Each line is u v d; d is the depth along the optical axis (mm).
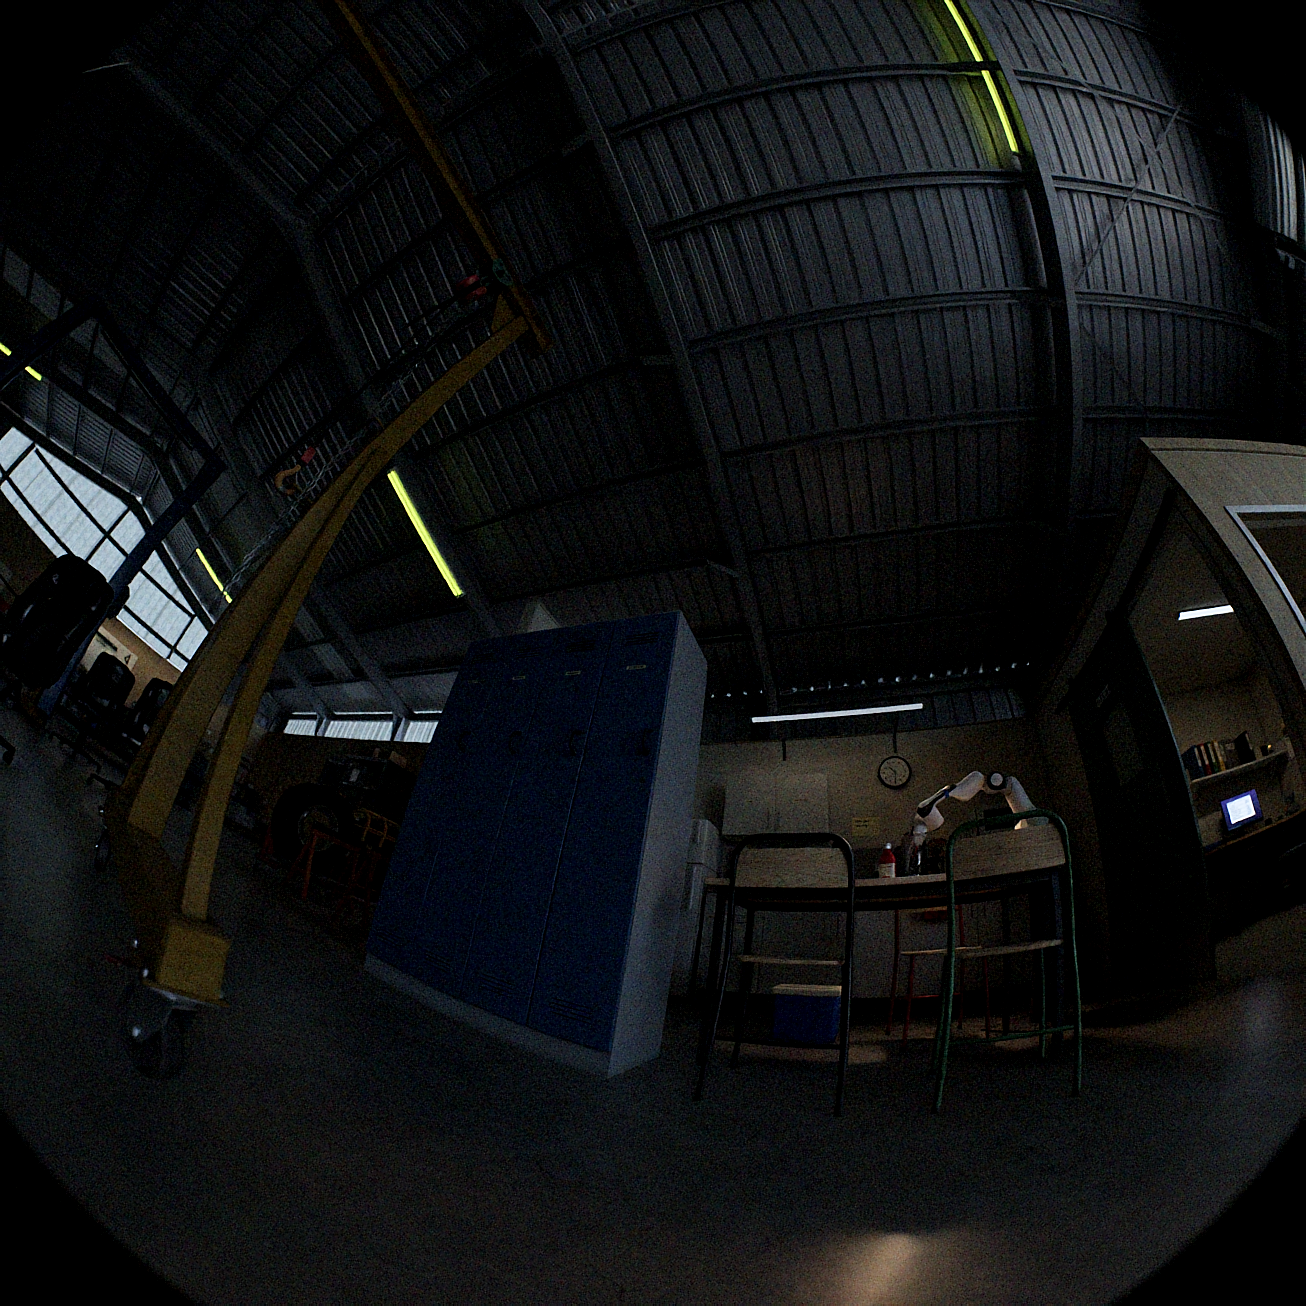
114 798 706
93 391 3111
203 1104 214
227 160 1372
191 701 764
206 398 3758
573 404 3492
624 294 2836
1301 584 1250
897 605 3972
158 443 4681
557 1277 177
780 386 3045
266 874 2816
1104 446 2432
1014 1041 1062
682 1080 1041
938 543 3484
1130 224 1237
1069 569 3173
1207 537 1052
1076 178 1207
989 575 3485
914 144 1593
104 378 3046
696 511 3878
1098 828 2052
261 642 695
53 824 630
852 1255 202
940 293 2216
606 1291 162
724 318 2815
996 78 889
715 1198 395
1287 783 1422
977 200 1712
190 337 3202
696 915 3065
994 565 3437
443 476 4197
